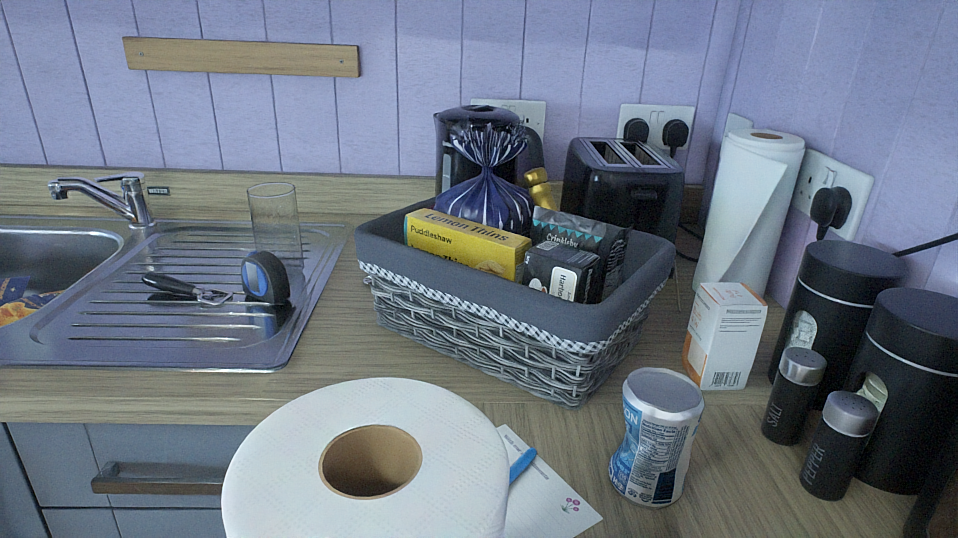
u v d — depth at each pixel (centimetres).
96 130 111.9
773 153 77.5
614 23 106.1
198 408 65.0
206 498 73.9
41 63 106.4
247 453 24.8
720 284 69.1
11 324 76.4
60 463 70.7
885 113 68.8
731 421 64.3
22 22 103.4
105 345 73.7
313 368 70.3
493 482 23.9
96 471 71.4
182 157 114.5
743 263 84.8
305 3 103.3
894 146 67.3
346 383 29.4
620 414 64.7
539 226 72.7
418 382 29.7
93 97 109.2
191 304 83.8
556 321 58.8
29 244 107.2
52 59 106.1
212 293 85.7
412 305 73.4
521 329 62.2
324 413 27.3
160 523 75.6
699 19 106.2
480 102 110.6
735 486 55.7
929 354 49.7
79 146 113.1
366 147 114.8
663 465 50.4
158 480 68.2
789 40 89.4
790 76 88.9
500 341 66.3
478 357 70.1
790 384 58.4
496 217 72.1
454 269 64.8
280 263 83.7
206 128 112.2
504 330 66.0
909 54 65.2
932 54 62.0
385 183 116.1
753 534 50.7
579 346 58.7
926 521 47.7
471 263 69.0
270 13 103.8
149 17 103.5
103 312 80.7
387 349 74.6
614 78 110.3
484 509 22.6
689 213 120.7
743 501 54.0
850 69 75.1
